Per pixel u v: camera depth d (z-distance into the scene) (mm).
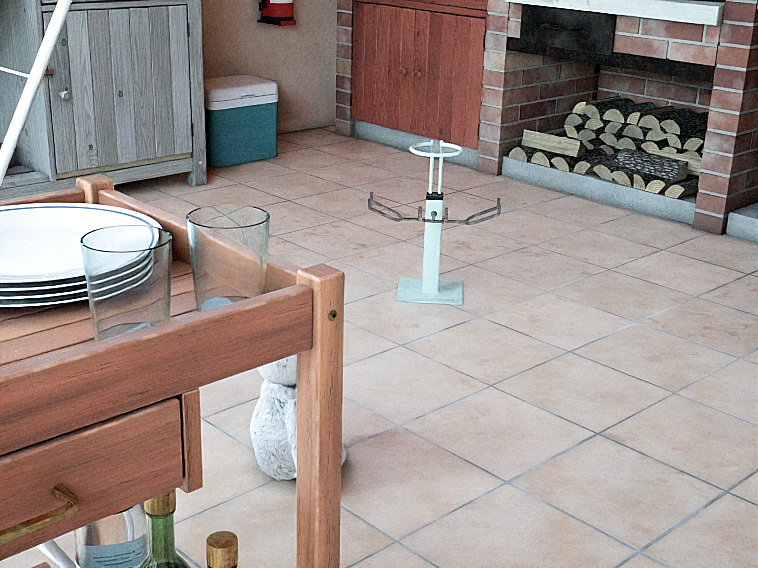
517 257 3518
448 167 4653
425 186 4340
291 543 1943
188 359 874
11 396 770
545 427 2395
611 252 3596
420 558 1911
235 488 2115
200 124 4168
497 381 2615
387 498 2096
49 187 3802
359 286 3217
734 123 3677
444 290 3190
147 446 867
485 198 4193
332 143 5031
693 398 2558
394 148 4970
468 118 4581
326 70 5296
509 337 2878
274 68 5066
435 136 4752
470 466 2222
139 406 853
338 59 5113
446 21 4549
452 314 3024
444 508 2068
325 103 5351
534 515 2054
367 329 2902
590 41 4019
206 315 883
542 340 2865
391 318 2982
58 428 805
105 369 820
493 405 2491
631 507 2092
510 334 2898
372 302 3094
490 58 4411
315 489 1025
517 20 4269
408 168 4616
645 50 3867
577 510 2075
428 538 1970
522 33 4247
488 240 3683
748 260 3556
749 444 2350
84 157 3856
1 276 974
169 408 872
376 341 2826
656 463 2258
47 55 1358
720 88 3689
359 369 2657
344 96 5137
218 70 4846
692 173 4078
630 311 3085
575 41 4069
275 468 2112
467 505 2080
